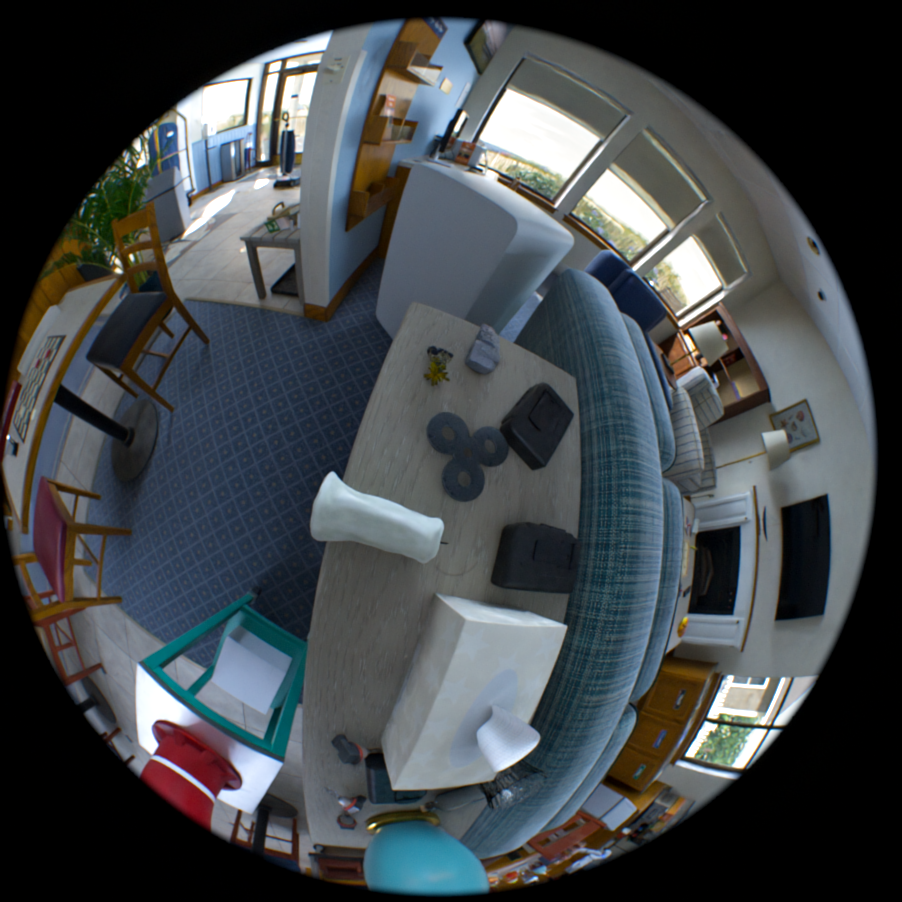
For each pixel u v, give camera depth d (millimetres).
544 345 591
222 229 1023
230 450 826
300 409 977
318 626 190
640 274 1731
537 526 262
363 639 200
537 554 250
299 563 823
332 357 1086
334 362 1083
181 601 558
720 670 652
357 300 1222
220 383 863
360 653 194
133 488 567
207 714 123
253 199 1220
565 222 1571
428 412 288
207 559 676
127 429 542
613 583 255
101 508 423
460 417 301
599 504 316
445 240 601
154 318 430
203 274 908
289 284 1096
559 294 538
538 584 244
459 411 302
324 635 189
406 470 262
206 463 770
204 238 944
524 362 369
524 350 378
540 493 311
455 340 333
